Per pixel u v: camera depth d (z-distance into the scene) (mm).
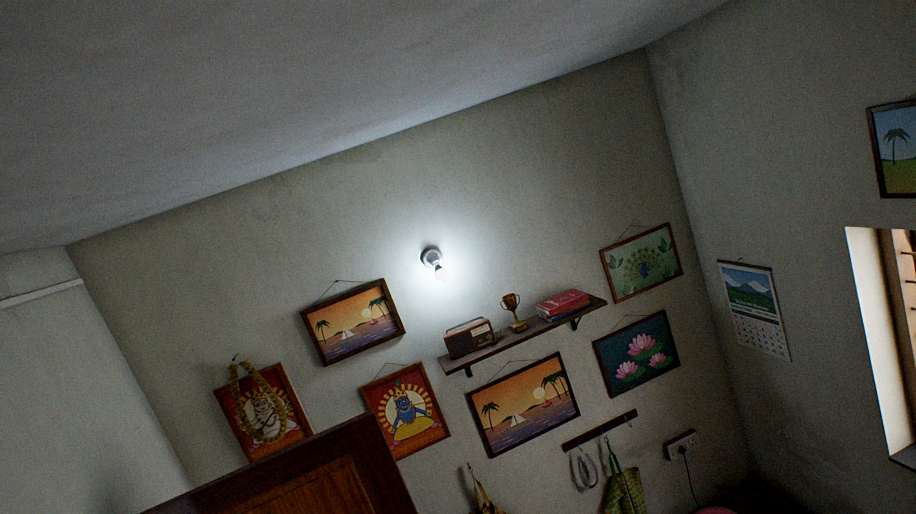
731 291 2500
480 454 2503
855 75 1566
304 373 2243
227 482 1567
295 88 863
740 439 2884
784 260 2116
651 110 2484
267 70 712
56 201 1085
